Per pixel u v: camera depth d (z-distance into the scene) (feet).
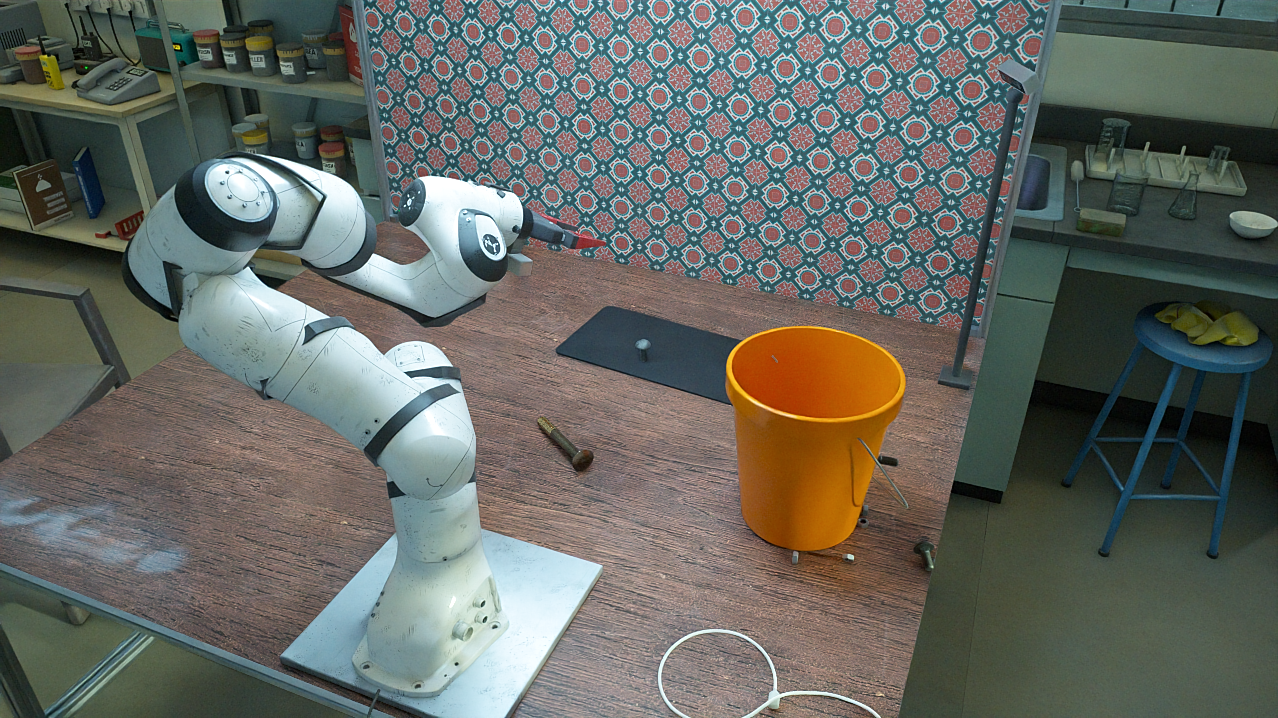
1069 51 8.584
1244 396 7.671
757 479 4.783
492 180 7.787
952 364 6.468
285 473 5.449
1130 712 7.004
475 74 7.368
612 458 5.585
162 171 13.367
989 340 7.900
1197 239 7.083
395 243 7.988
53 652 7.400
